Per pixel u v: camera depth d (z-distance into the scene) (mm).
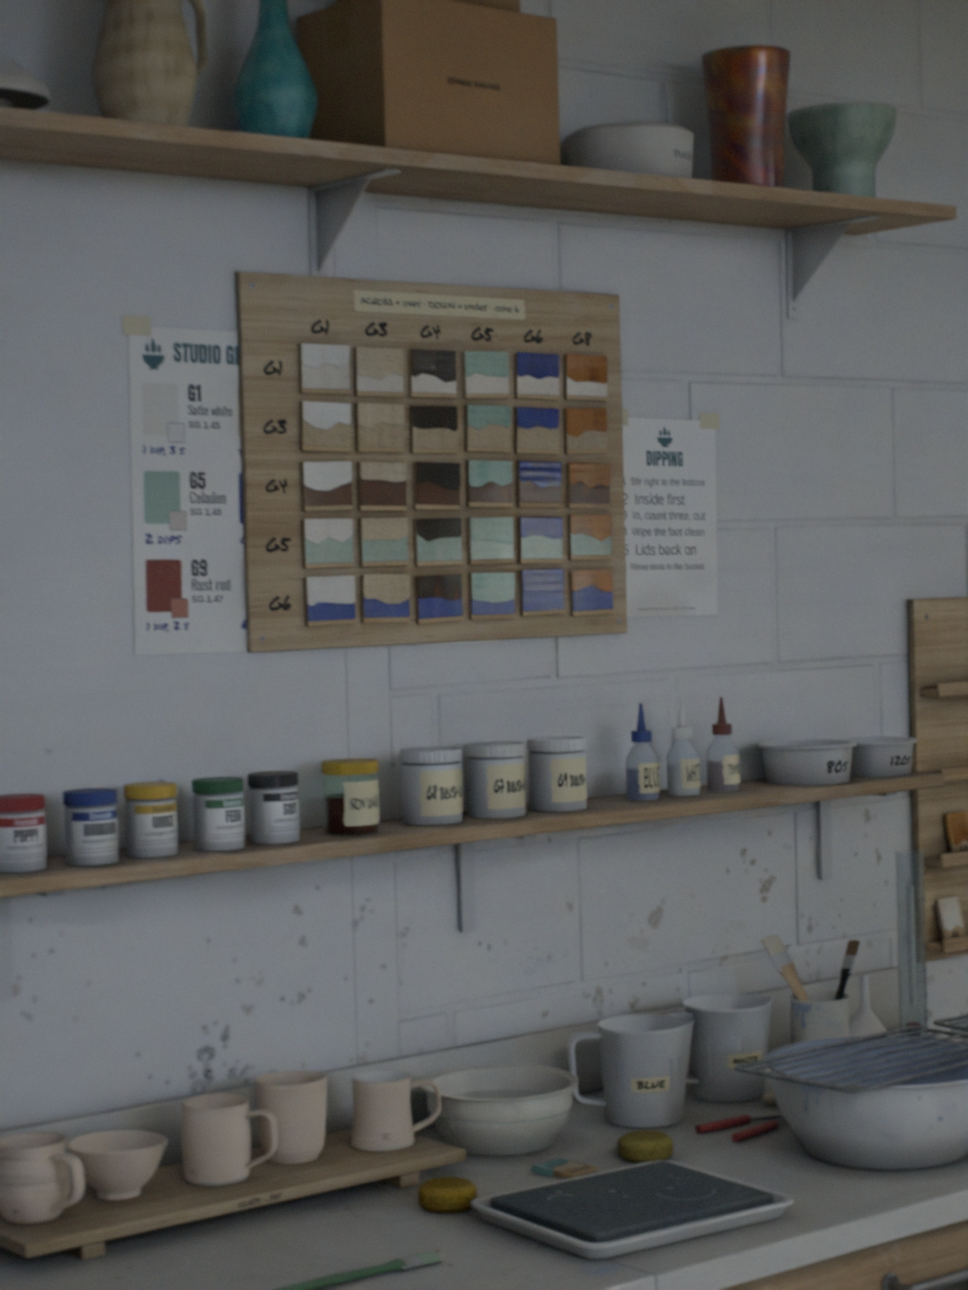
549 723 3498
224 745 3158
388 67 3062
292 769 3224
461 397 3377
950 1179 2992
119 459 3058
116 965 3062
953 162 4022
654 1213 2770
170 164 3015
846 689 3879
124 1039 3071
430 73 3106
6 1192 2768
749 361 3738
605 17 3549
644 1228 2731
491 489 3402
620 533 3561
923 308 3980
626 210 3523
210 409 3138
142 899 3085
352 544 3257
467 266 3397
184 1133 2938
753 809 3757
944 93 4007
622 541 3564
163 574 3097
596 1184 2903
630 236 3584
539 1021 3492
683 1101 3342
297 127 3037
